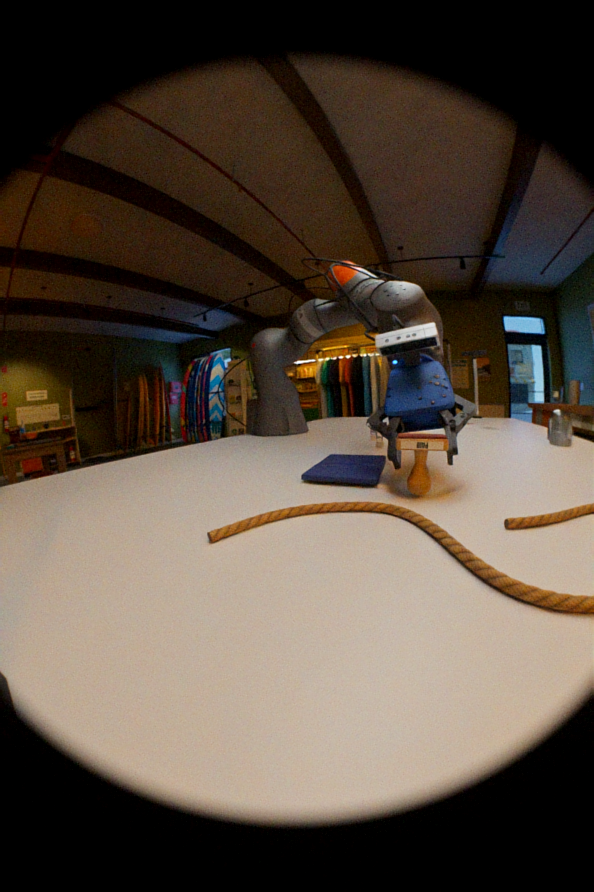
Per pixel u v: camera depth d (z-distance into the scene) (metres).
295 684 0.078
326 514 0.266
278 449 0.675
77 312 3.180
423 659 0.081
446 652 0.081
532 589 0.090
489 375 3.815
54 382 3.985
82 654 0.072
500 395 3.774
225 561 0.183
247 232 2.406
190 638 0.103
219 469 0.487
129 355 5.723
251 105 0.683
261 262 2.944
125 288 3.155
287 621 0.120
